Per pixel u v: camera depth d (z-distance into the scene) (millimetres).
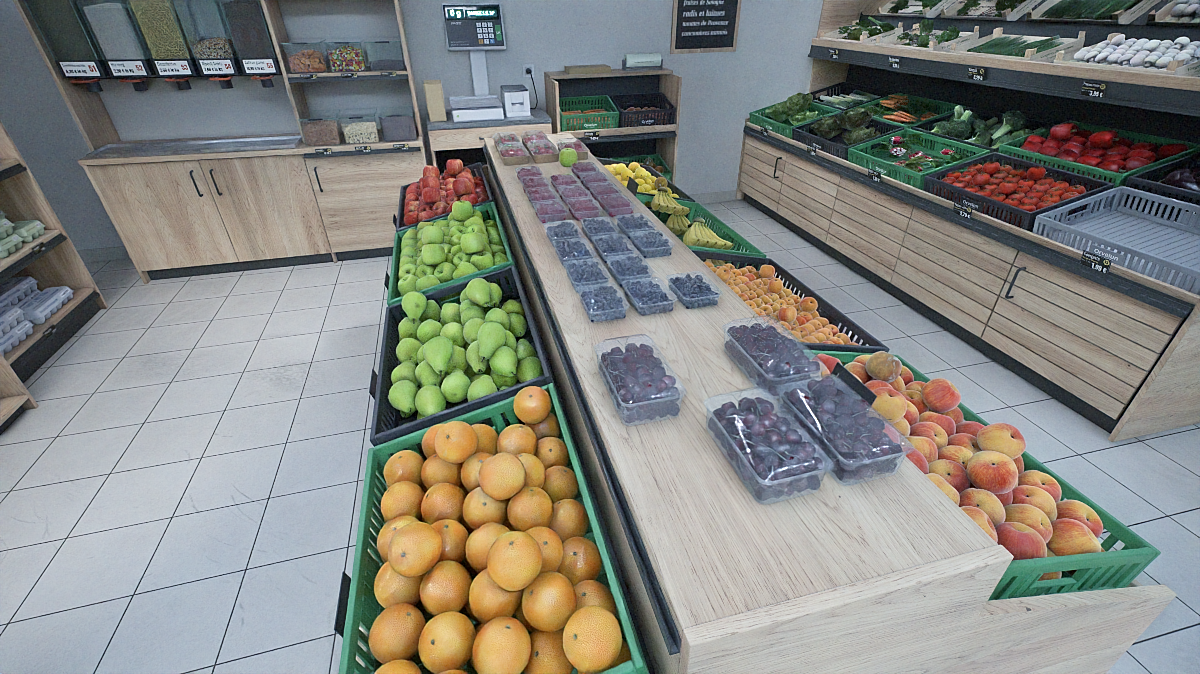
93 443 2275
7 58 3179
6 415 2318
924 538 718
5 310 2634
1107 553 885
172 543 1859
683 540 716
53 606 1681
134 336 2973
